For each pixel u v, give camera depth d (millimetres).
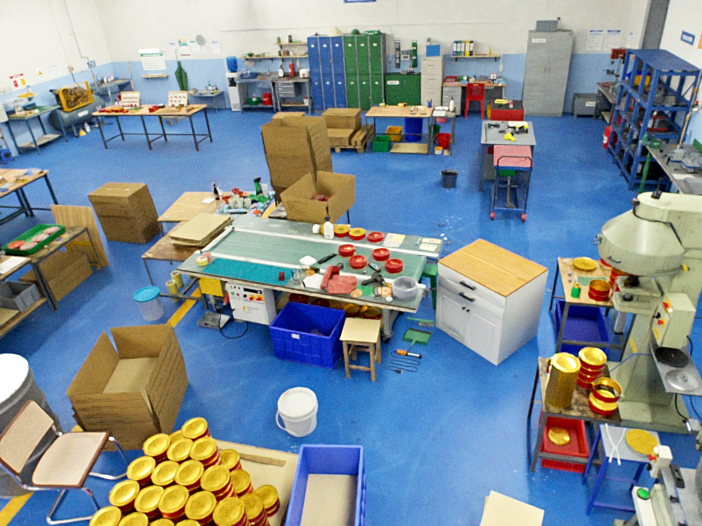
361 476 3008
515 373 4341
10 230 7419
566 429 3776
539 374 3469
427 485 3455
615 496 3294
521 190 7000
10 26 10330
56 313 5478
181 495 2767
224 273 4608
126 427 3659
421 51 11392
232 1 11773
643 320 3599
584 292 4236
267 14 11749
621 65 10516
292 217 5636
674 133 6969
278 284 4402
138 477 2944
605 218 6746
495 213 7043
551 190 7626
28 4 10697
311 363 4558
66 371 4648
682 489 2550
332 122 9995
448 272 4494
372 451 3725
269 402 4200
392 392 4228
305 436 3876
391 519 3254
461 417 3957
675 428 3669
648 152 7307
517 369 4381
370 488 3459
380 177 8430
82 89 11857
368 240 4998
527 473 3490
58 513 3386
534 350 4579
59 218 6123
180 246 5329
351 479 3308
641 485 3350
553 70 10542
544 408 3179
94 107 12166
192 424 3280
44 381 4542
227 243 5123
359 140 9440
